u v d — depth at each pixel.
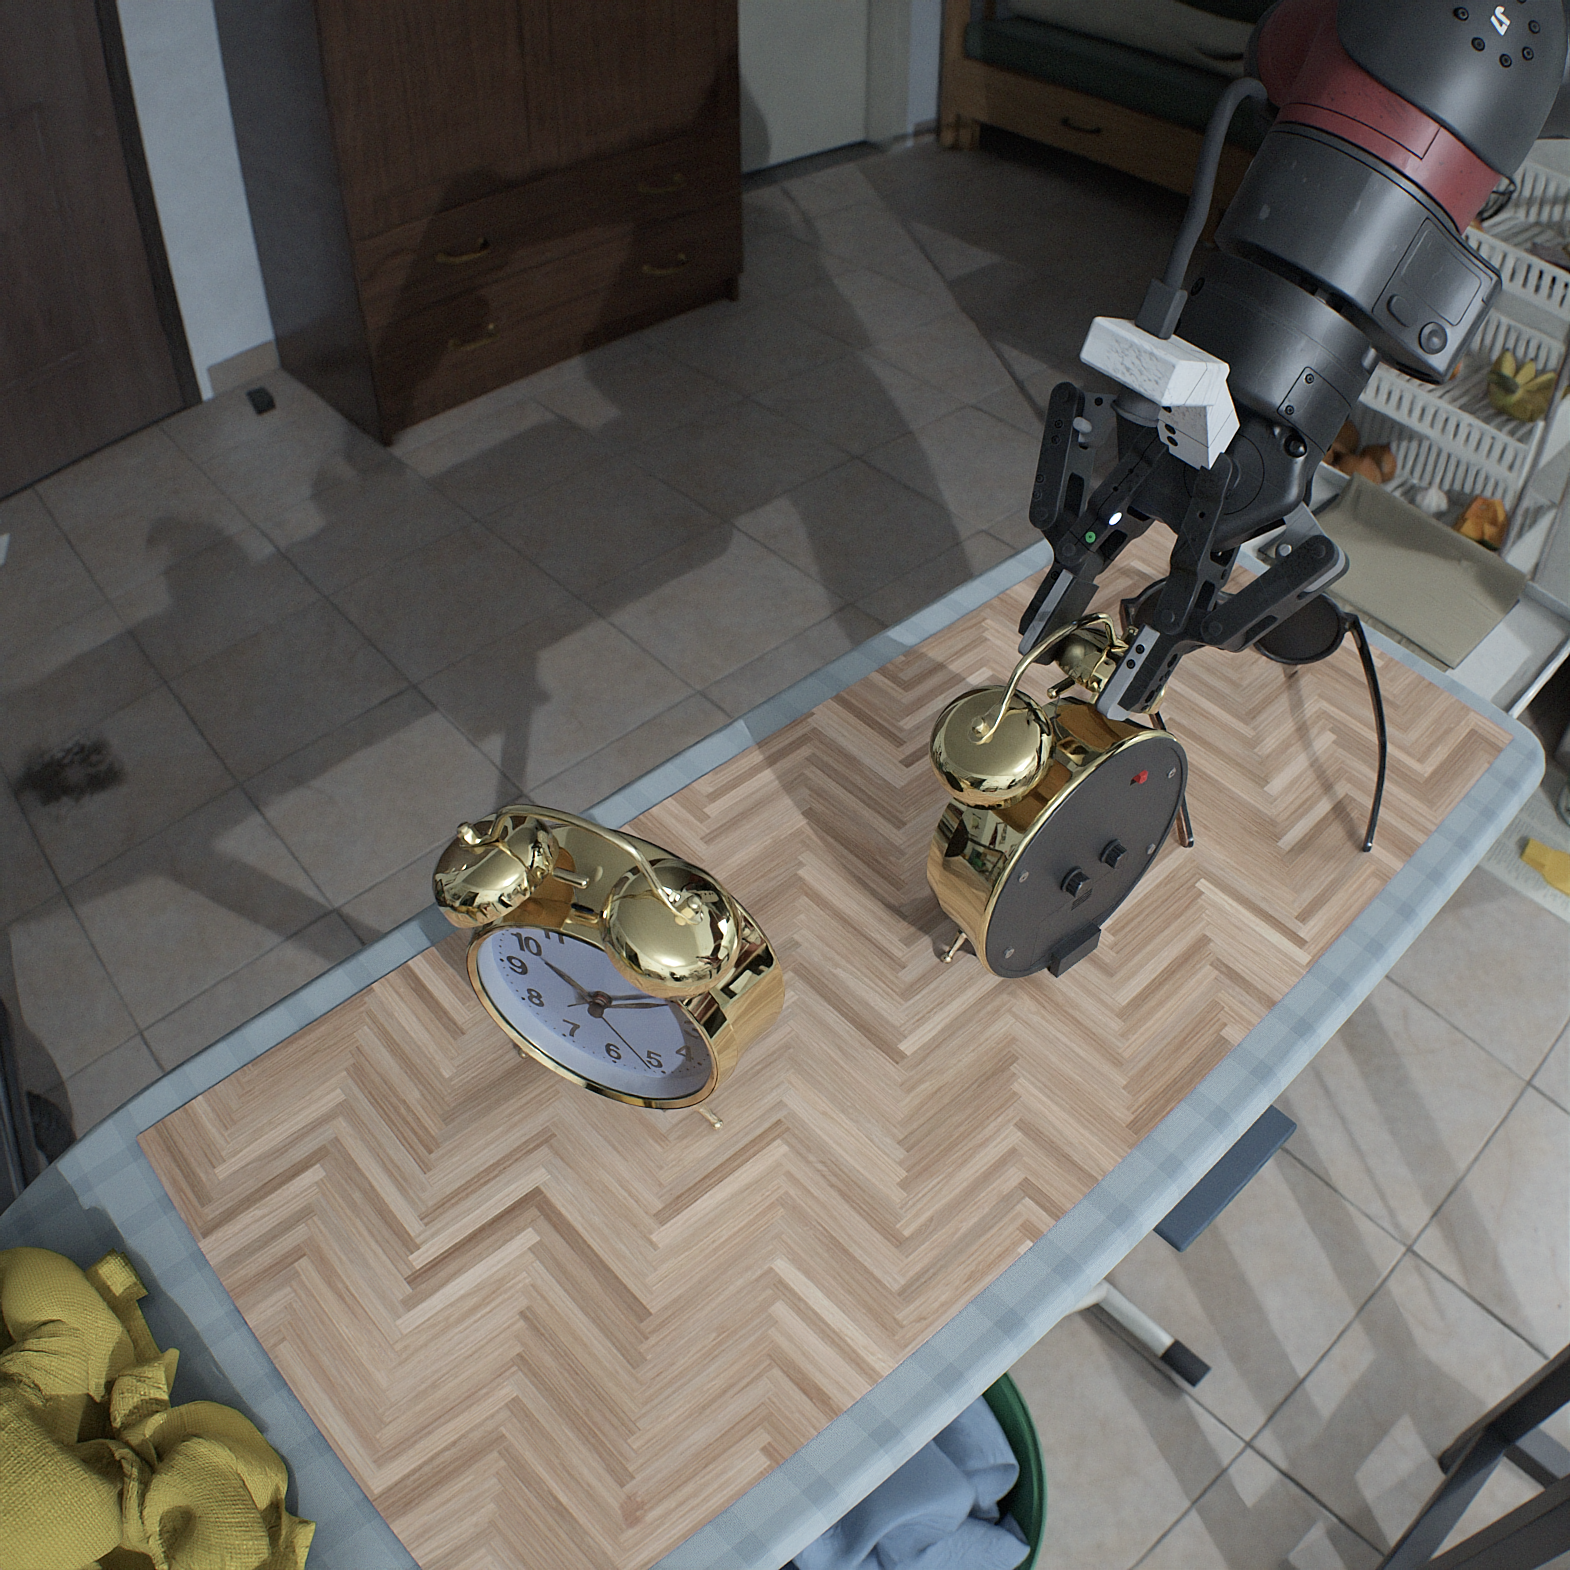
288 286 2.501
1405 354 0.452
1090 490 2.388
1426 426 1.549
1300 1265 1.371
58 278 2.264
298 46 1.955
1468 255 0.427
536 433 2.520
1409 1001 1.614
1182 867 0.630
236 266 2.545
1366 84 0.401
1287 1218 1.412
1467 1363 1.272
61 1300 0.413
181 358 2.574
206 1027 1.579
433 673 2.036
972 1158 0.525
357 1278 0.483
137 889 1.731
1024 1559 1.046
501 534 2.287
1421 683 0.725
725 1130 0.534
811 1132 0.534
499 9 2.075
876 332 2.809
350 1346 0.464
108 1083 1.514
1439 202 0.411
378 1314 0.474
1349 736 0.694
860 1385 0.460
